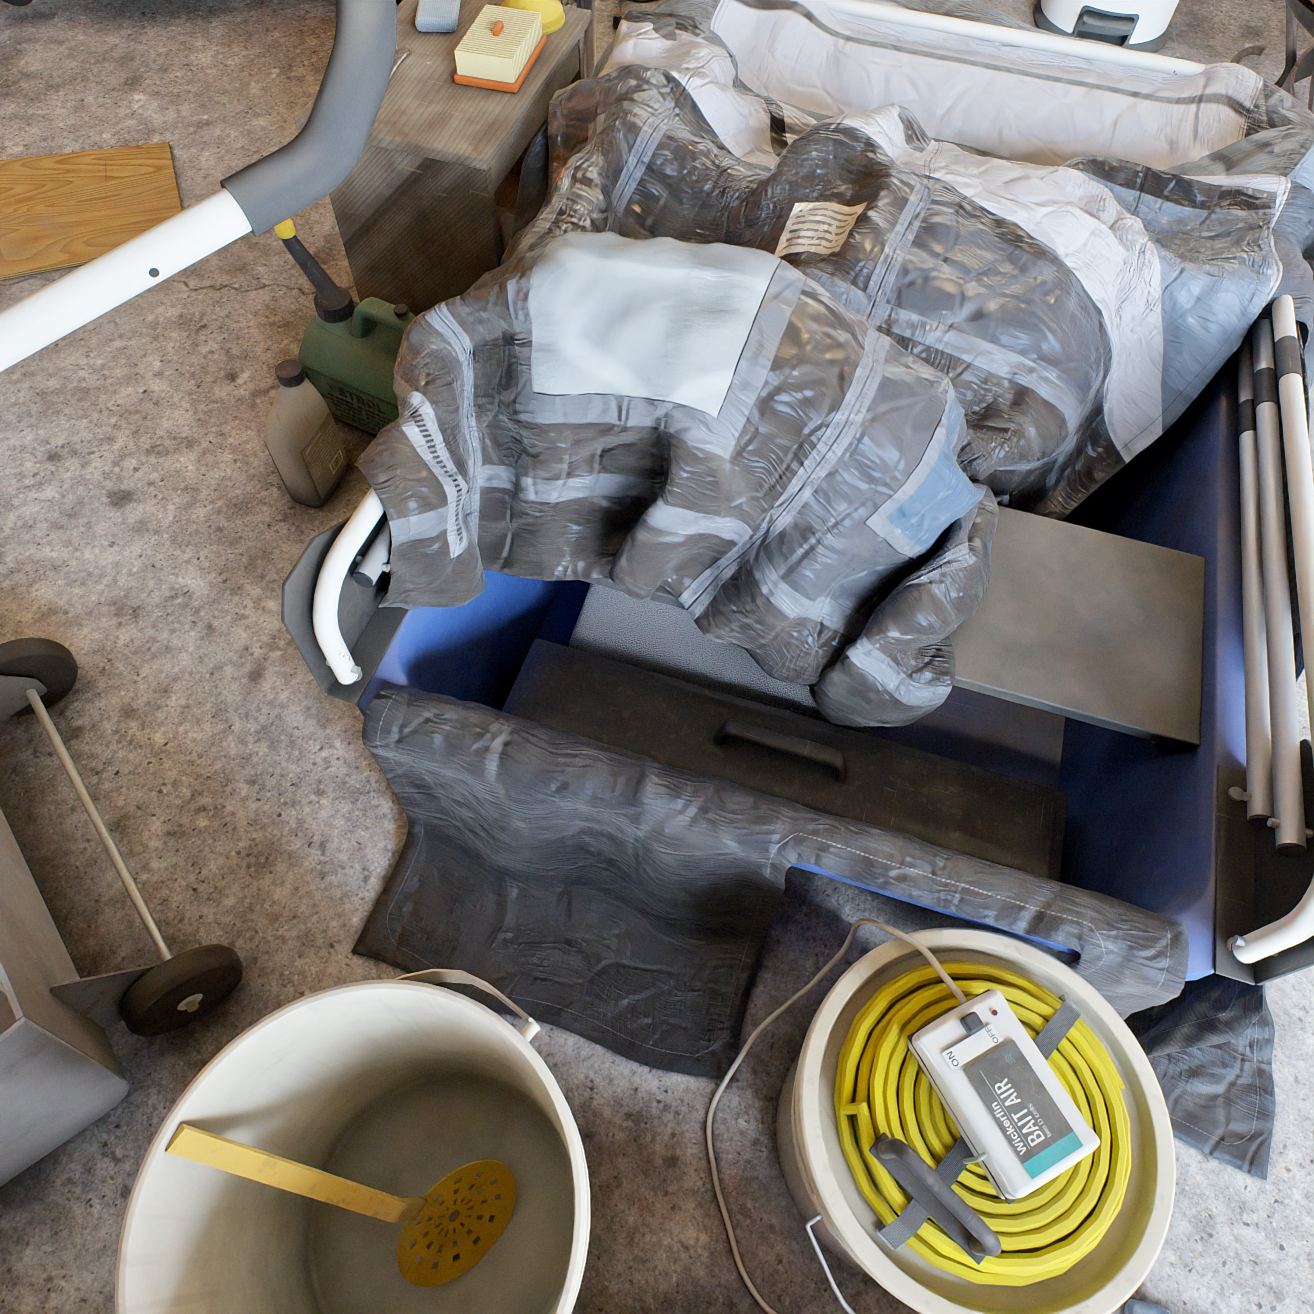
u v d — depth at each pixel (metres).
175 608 1.373
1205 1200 1.015
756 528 0.972
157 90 2.059
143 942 1.129
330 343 1.450
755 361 0.850
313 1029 0.729
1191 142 1.434
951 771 1.115
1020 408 1.116
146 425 1.555
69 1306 0.945
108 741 1.263
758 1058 1.078
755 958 1.118
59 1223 0.981
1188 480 1.221
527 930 1.142
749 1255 0.980
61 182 1.869
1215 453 1.177
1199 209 1.266
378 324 1.463
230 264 1.767
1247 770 0.900
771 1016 1.047
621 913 1.142
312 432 1.383
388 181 1.419
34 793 1.223
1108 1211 0.738
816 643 1.031
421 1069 0.950
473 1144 0.959
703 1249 0.982
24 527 1.442
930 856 0.882
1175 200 1.277
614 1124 1.040
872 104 1.523
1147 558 1.107
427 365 0.953
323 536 0.870
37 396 1.583
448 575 0.997
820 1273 0.974
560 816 0.987
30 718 1.278
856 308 1.136
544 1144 0.960
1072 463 1.285
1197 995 0.914
